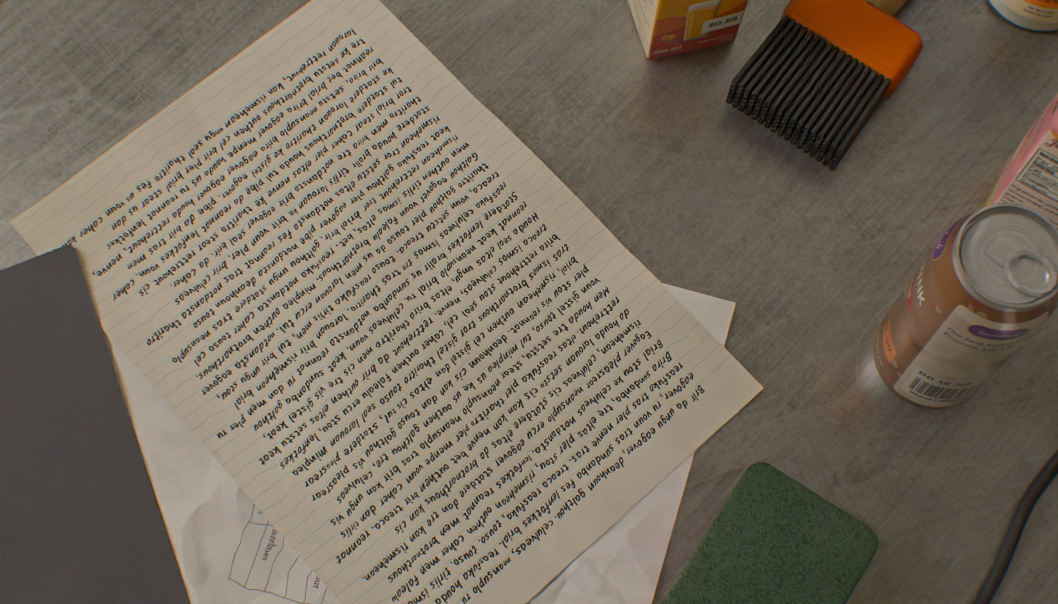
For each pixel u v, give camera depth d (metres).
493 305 0.769
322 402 0.751
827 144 0.784
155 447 0.742
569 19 0.827
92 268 0.771
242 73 0.810
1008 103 0.818
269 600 0.721
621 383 0.759
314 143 0.797
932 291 0.663
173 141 0.795
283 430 0.746
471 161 0.794
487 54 0.819
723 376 0.762
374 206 0.785
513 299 0.771
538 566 0.729
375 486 0.739
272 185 0.787
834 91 0.789
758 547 0.704
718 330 0.770
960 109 0.816
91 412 0.746
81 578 0.721
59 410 0.746
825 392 0.763
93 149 0.795
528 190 0.789
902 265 0.786
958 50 0.828
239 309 0.765
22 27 0.816
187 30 0.819
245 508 0.734
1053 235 0.651
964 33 0.831
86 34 0.816
